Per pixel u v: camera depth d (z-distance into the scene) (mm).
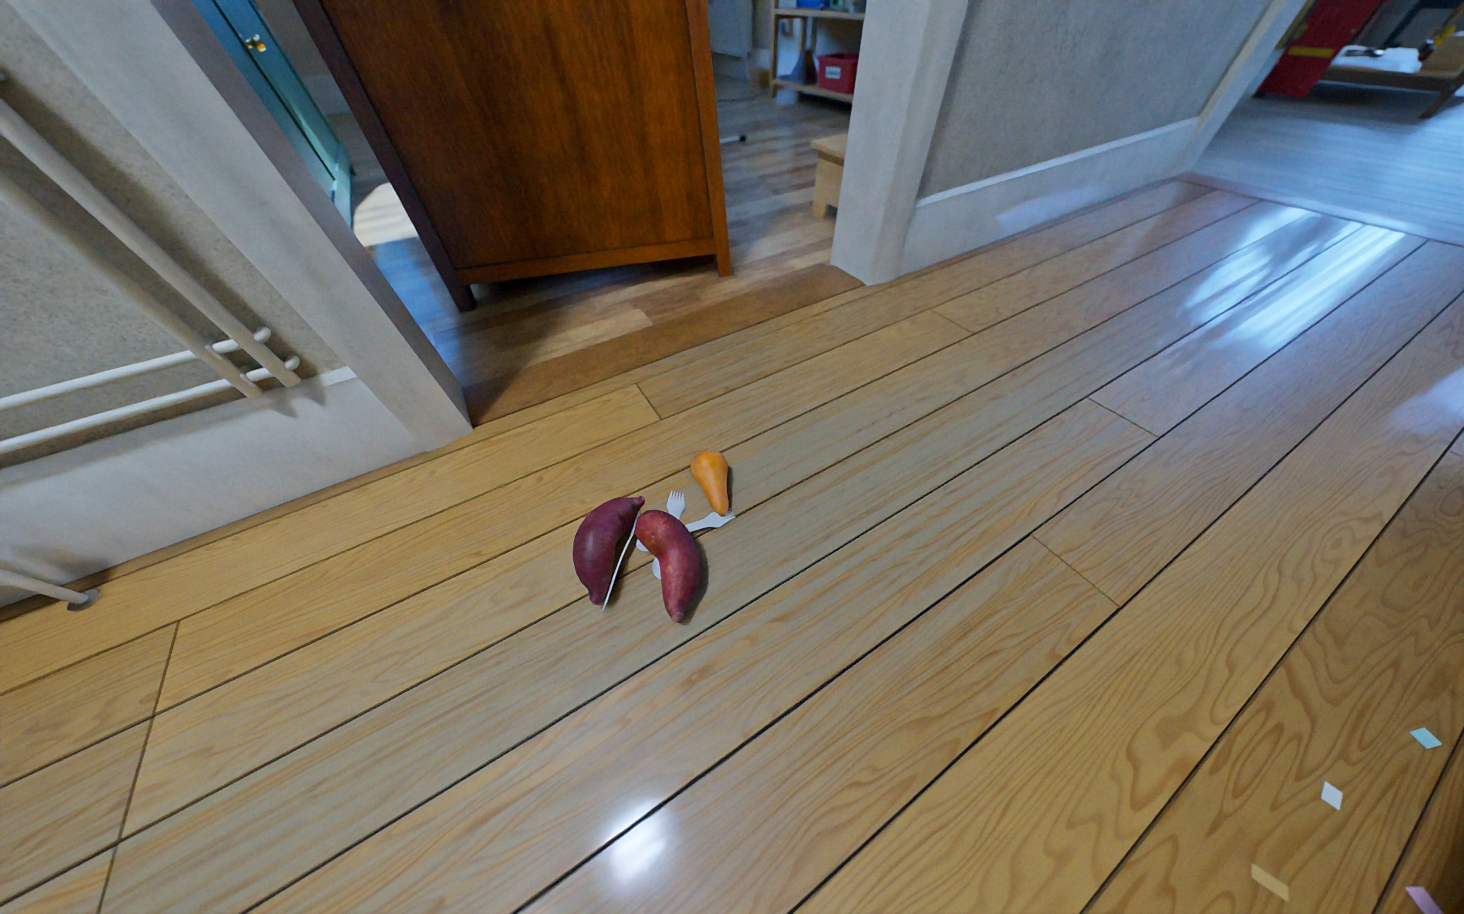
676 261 1351
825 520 704
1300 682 530
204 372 605
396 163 914
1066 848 437
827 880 429
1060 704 522
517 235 1076
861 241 1164
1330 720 503
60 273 485
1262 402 857
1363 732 494
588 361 1006
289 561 682
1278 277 1180
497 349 1057
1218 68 1437
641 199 1078
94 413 574
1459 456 754
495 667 568
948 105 966
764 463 789
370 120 856
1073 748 492
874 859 436
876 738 504
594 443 835
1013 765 484
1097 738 498
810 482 757
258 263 544
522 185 1000
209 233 523
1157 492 722
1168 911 406
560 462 810
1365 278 1162
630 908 418
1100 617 588
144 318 541
